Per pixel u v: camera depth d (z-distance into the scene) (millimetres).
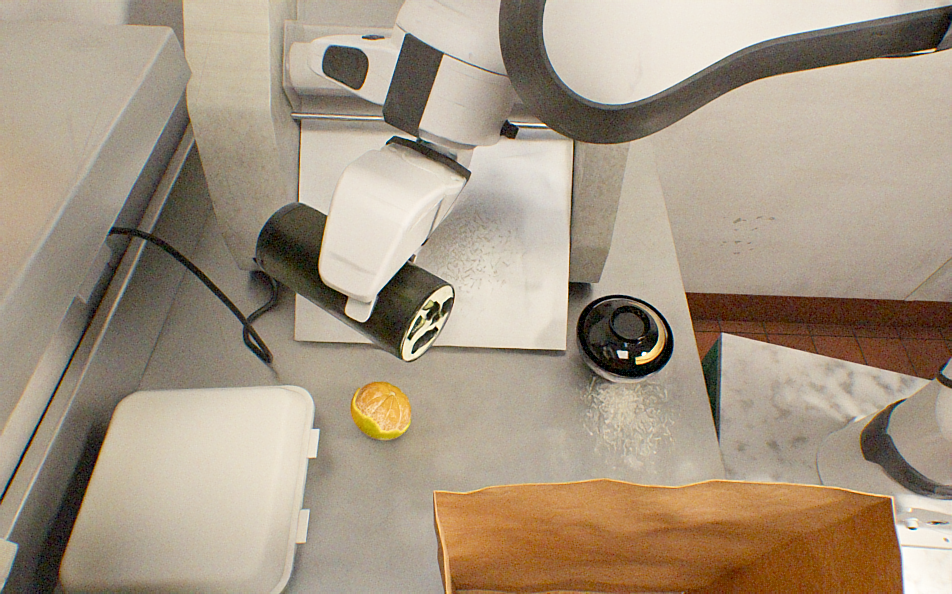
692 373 754
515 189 752
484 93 337
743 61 225
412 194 331
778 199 1430
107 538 538
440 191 355
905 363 1824
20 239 233
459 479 662
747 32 221
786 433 836
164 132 800
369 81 348
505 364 751
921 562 740
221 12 625
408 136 749
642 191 947
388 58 336
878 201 1429
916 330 1899
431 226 440
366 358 749
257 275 820
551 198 753
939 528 751
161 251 755
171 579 522
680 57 224
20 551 535
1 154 260
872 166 1336
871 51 223
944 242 1553
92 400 629
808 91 1174
